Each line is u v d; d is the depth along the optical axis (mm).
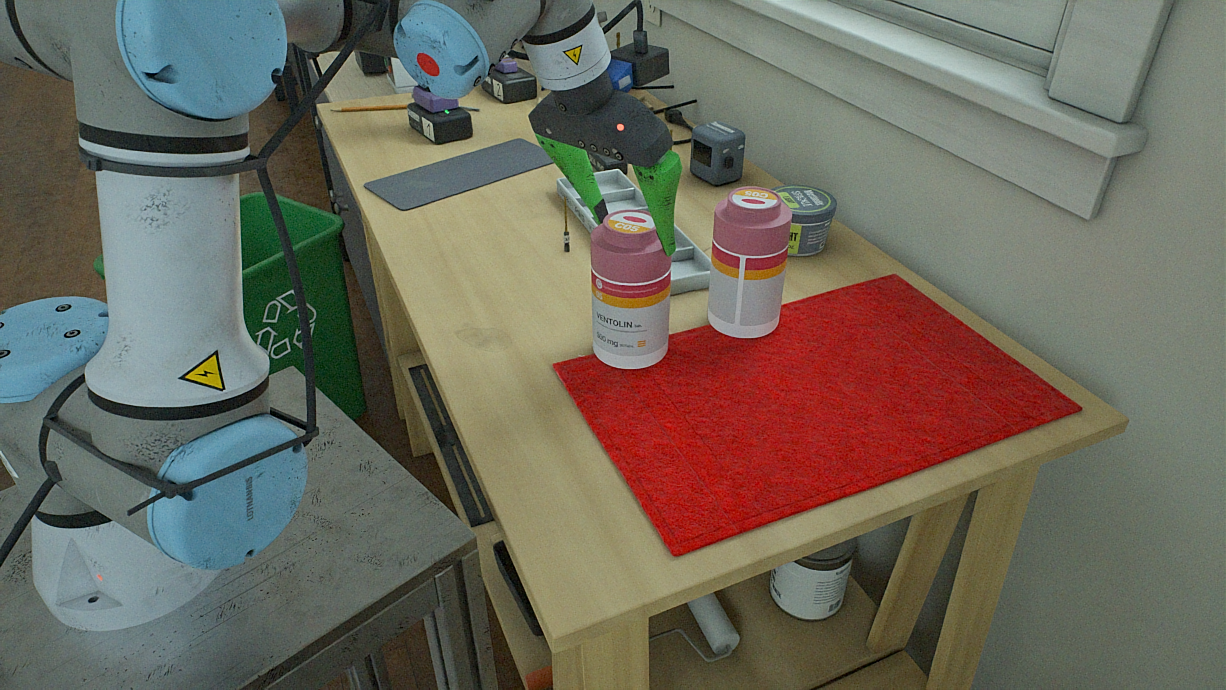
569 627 598
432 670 1412
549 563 646
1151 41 742
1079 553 970
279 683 558
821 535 674
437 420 1535
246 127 419
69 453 457
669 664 1124
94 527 538
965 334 913
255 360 463
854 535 693
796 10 1152
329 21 558
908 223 1105
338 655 588
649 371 849
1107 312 862
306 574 607
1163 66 751
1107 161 808
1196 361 787
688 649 1144
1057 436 779
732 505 695
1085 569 967
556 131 724
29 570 606
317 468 699
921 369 858
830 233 1119
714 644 1118
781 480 720
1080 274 881
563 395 821
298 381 798
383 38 569
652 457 743
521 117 1481
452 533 641
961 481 727
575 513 690
